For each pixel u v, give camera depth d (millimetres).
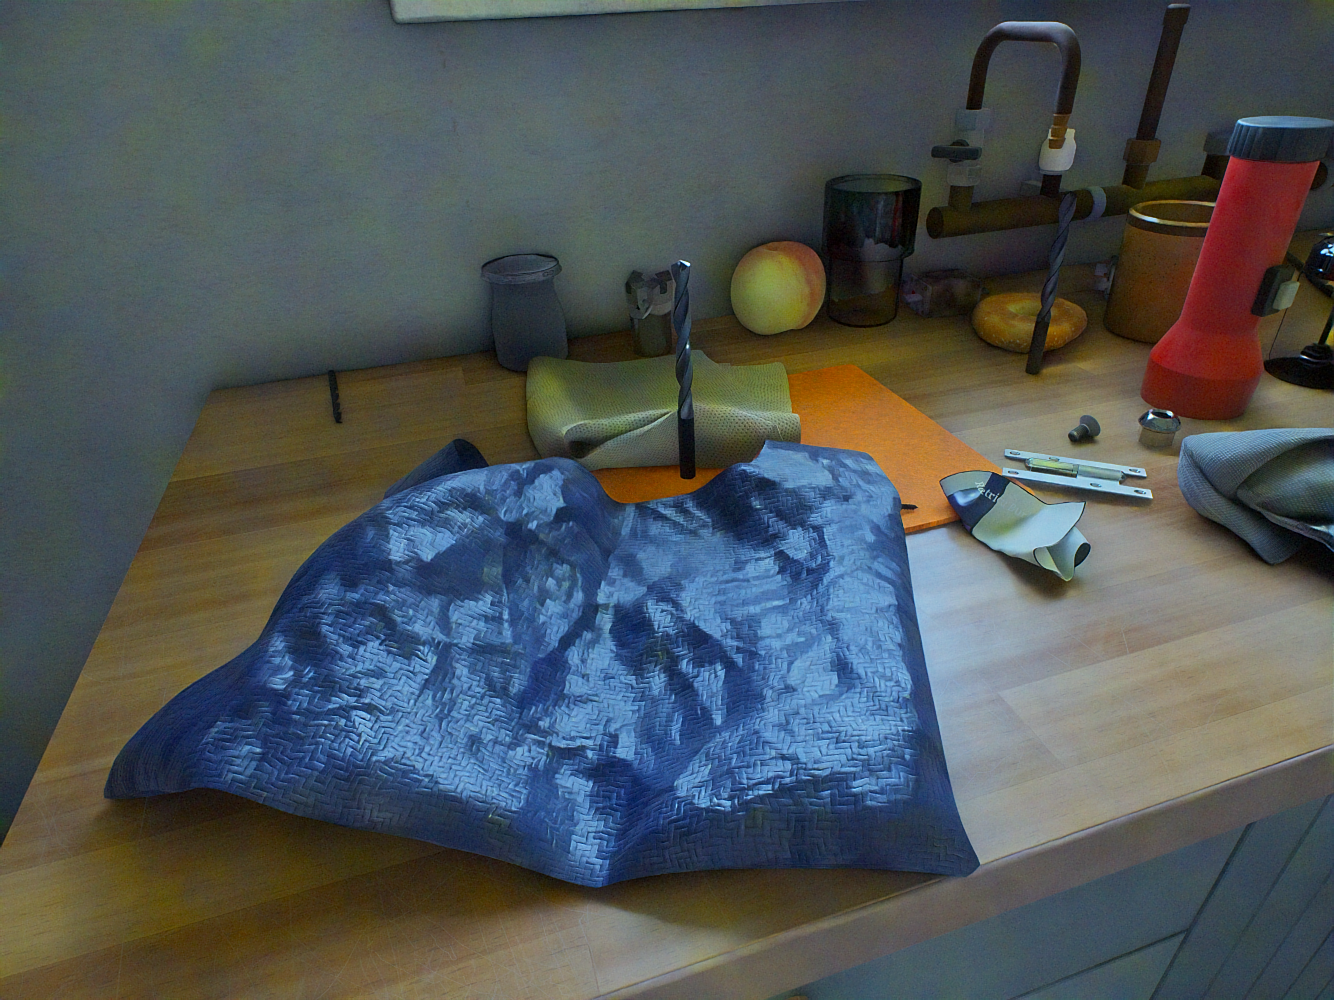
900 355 651
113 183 560
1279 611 373
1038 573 404
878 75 681
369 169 602
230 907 269
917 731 278
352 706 289
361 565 333
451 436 560
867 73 678
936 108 712
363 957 253
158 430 652
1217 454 416
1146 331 644
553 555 387
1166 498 457
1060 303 662
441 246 646
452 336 685
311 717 282
